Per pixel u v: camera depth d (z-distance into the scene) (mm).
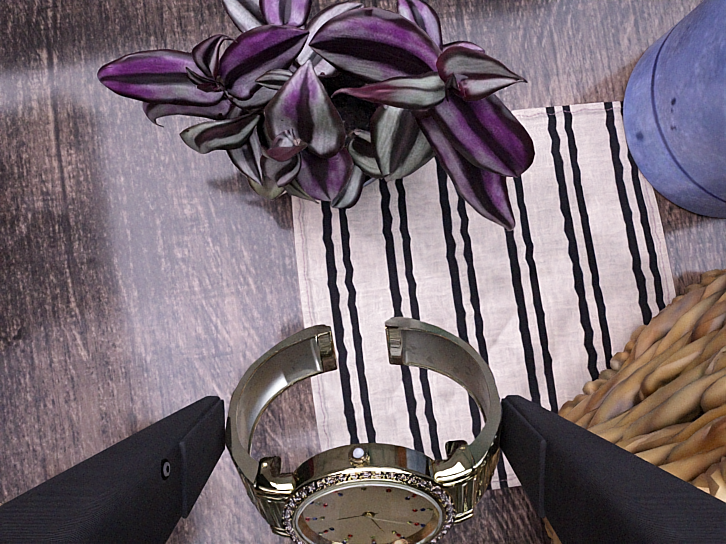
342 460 116
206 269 379
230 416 142
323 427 376
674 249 396
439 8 397
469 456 123
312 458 121
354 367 379
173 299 377
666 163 366
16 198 375
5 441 366
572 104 398
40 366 370
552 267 390
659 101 352
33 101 379
